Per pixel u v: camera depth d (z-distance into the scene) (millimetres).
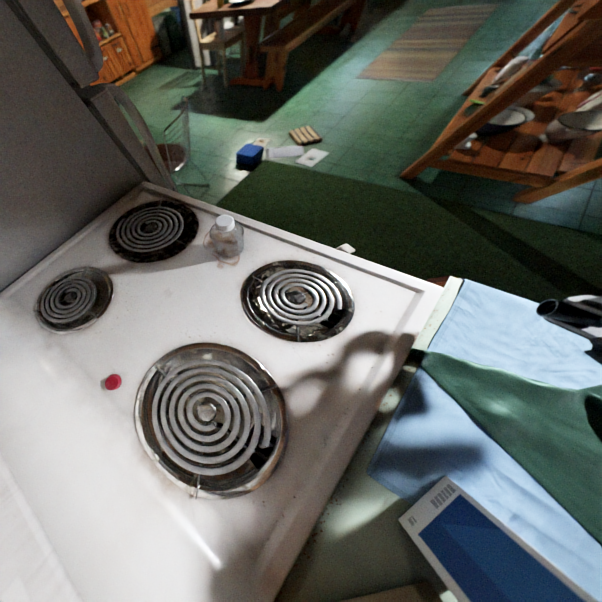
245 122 2066
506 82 1306
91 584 159
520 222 1128
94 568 166
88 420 272
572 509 189
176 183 1775
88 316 384
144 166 523
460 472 211
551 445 207
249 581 194
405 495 210
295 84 2248
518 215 1153
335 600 189
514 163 1091
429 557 171
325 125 1825
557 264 1003
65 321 355
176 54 3346
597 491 191
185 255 394
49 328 365
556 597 129
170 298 356
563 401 218
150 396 296
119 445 258
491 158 1130
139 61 3050
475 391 235
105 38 2653
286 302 305
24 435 228
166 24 3056
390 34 2414
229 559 202
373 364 262
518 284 991
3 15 234
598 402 213
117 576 168
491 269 1043
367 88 1980
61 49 283
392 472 219
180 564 188
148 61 3154
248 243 382
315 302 298
